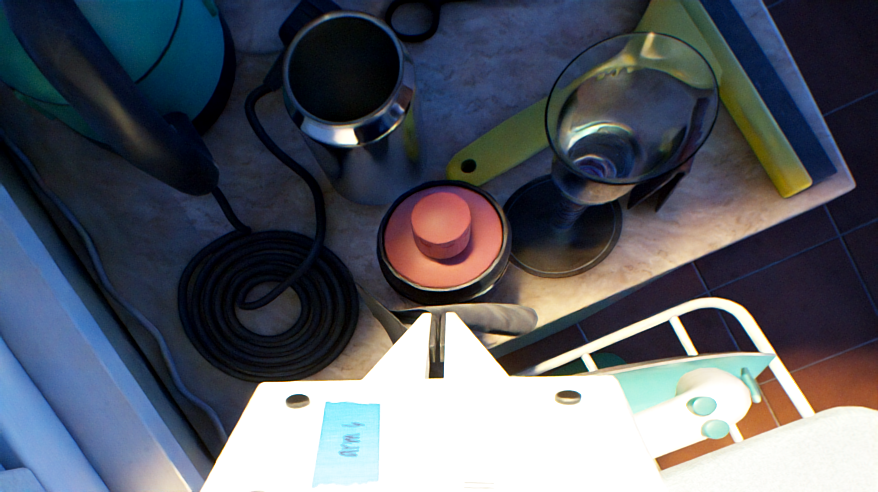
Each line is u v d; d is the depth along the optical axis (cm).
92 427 35.4
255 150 39.9
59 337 34.3
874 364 115.7
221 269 41.7
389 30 26.5
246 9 37.9
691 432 30.9
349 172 32.9
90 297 42.8
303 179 39.1
